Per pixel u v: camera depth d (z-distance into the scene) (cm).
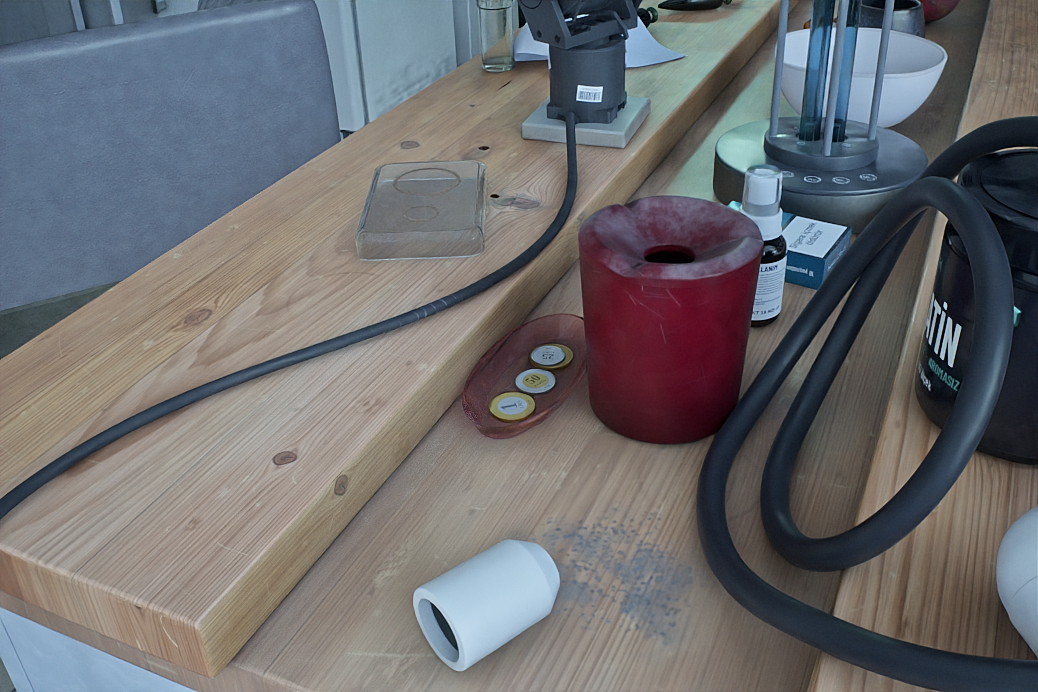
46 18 342.7
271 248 67.5
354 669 42.2
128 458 49.0
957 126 91.3
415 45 315.6
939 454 36.9
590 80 79.3
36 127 161.4
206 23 167.5
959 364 46.0
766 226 60.3
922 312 57.8
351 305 60.8
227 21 168.8
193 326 59.4
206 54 169.1
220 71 171.3
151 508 45.9
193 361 56.2
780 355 55.4
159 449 49.6
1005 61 95.7
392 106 310.5
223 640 41.6
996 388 36.6
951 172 49.4
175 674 45.3
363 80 294.2
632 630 43.5
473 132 84.1
